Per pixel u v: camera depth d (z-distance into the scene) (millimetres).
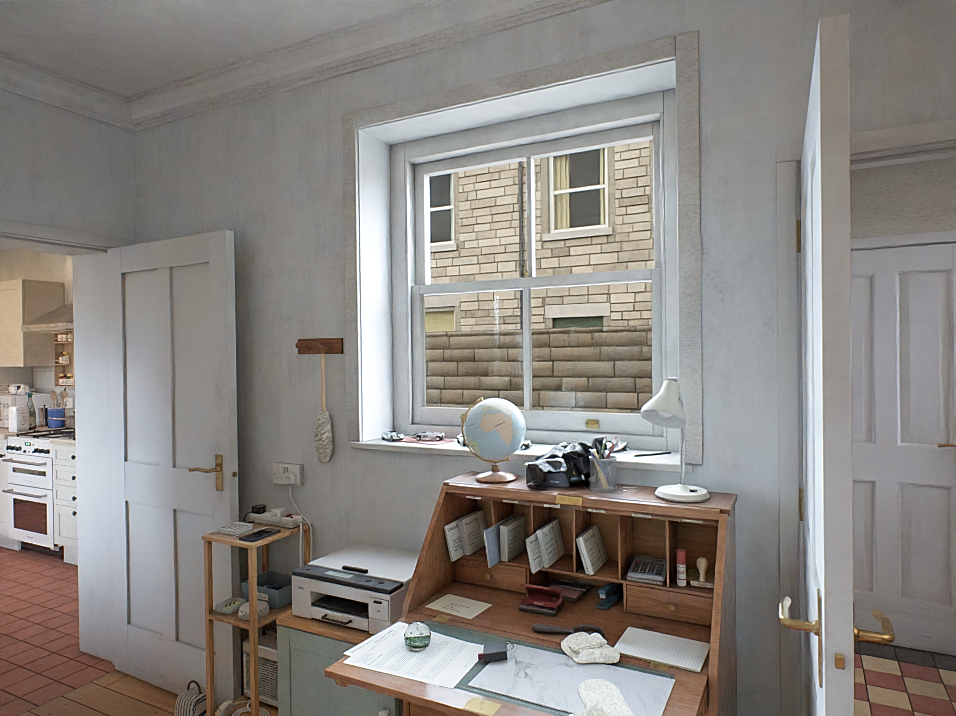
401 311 2580
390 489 2373
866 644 3105
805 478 1628
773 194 1754
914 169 3009
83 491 3111
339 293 2474
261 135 2657
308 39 2386
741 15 1786
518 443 1971
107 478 3019
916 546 3031
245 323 2716
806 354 1568
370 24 2262
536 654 1522
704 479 1850
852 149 1656
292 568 2609
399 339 2587
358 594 1930
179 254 2662
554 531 1970
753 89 1774
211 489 2581
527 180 2394
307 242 2547
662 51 1873
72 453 4363
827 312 964
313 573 2026
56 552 4597
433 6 2145
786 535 1738
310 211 2537
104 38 2362
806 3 1710
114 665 2991
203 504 2608
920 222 3001
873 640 991
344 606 1983
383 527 2391
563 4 2008
